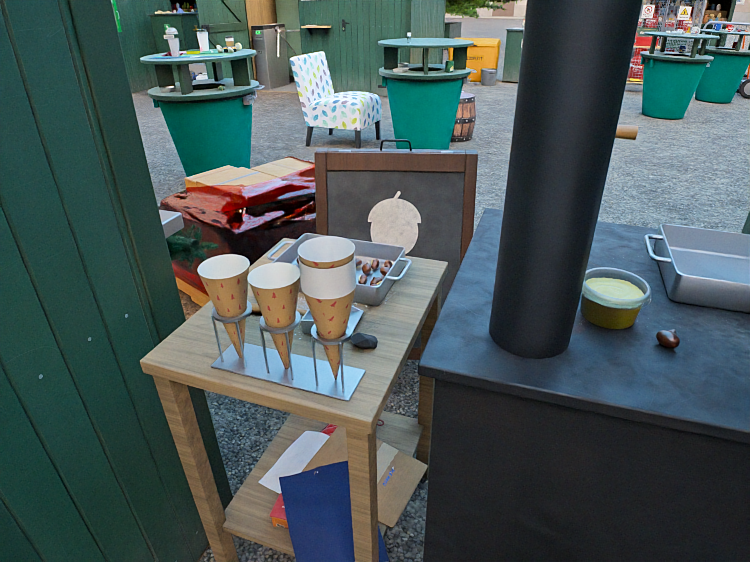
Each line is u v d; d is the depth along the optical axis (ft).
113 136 2.803
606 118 1.589
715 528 2.039
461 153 5.252
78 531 3.005
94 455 3.056
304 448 4.442
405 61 23.391
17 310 2.431
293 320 2.667
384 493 4.102
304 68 15.526
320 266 2.269
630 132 1.960
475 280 2.645
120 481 3.315
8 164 2.268
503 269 1.994
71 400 2.831
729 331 2.214
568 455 2.110
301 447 4.466
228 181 7.475
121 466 3.297
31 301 2.499
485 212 3.461
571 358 2.071
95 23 2.554
